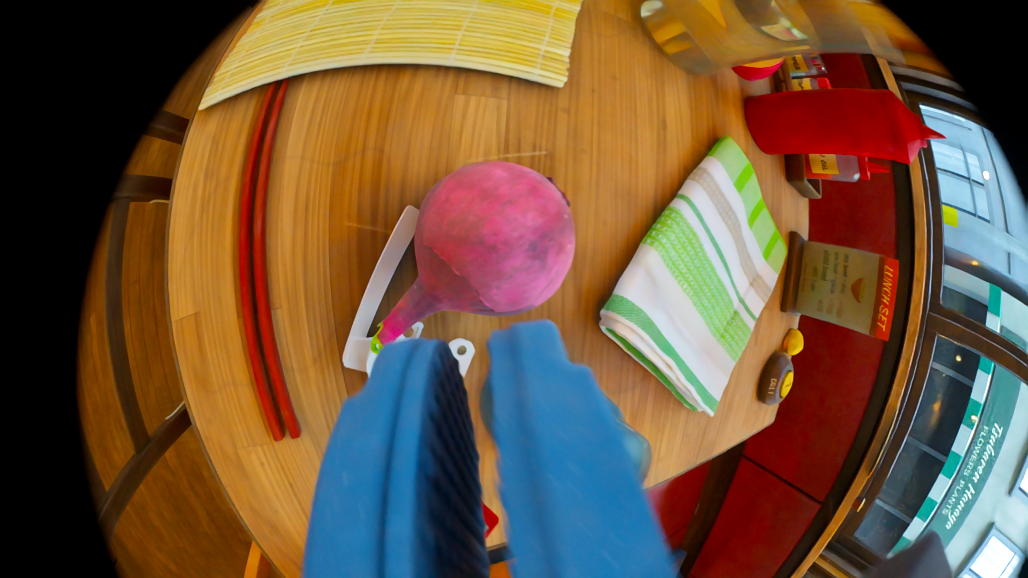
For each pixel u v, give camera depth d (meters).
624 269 0.207
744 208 0.224
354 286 0.130
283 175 0.085
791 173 0.263
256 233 0.085
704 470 0.950
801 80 0.185
